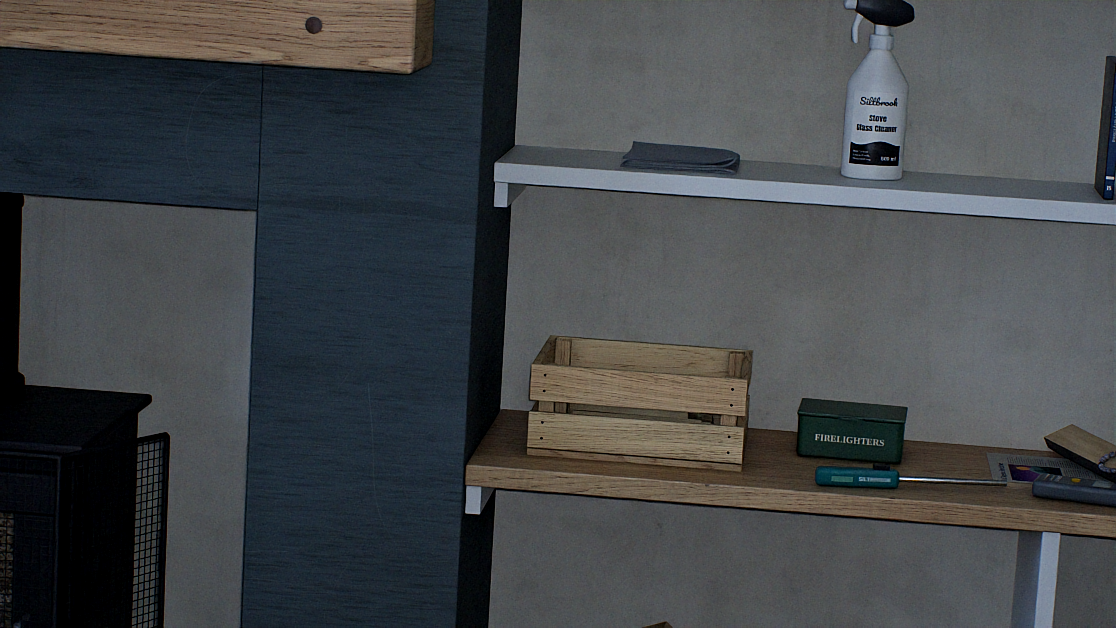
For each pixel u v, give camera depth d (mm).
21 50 3664
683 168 3795
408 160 3634
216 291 4103
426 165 3633
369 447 3704
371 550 3727
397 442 3699
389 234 3653
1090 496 3672
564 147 4013
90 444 3712
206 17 3459
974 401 4011
